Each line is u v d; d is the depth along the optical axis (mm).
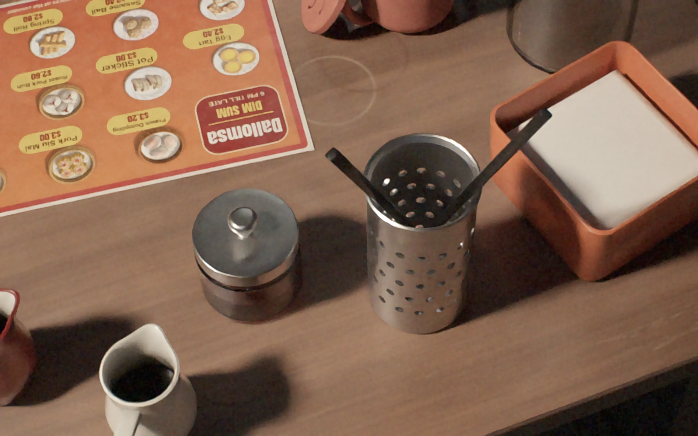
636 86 1027
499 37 1110
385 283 925
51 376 956
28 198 1037
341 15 1127
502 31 1114
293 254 935
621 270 990
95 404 944
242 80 1092
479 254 1001
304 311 979
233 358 961
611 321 968
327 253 1005
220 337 970
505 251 1001
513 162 976
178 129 1068
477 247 1004
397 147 892
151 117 1075
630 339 960
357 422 932
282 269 931
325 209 1025
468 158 883
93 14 1135
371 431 928
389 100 1079
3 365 899
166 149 1058
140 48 1113
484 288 985
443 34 1114
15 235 1020
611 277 987
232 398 944
